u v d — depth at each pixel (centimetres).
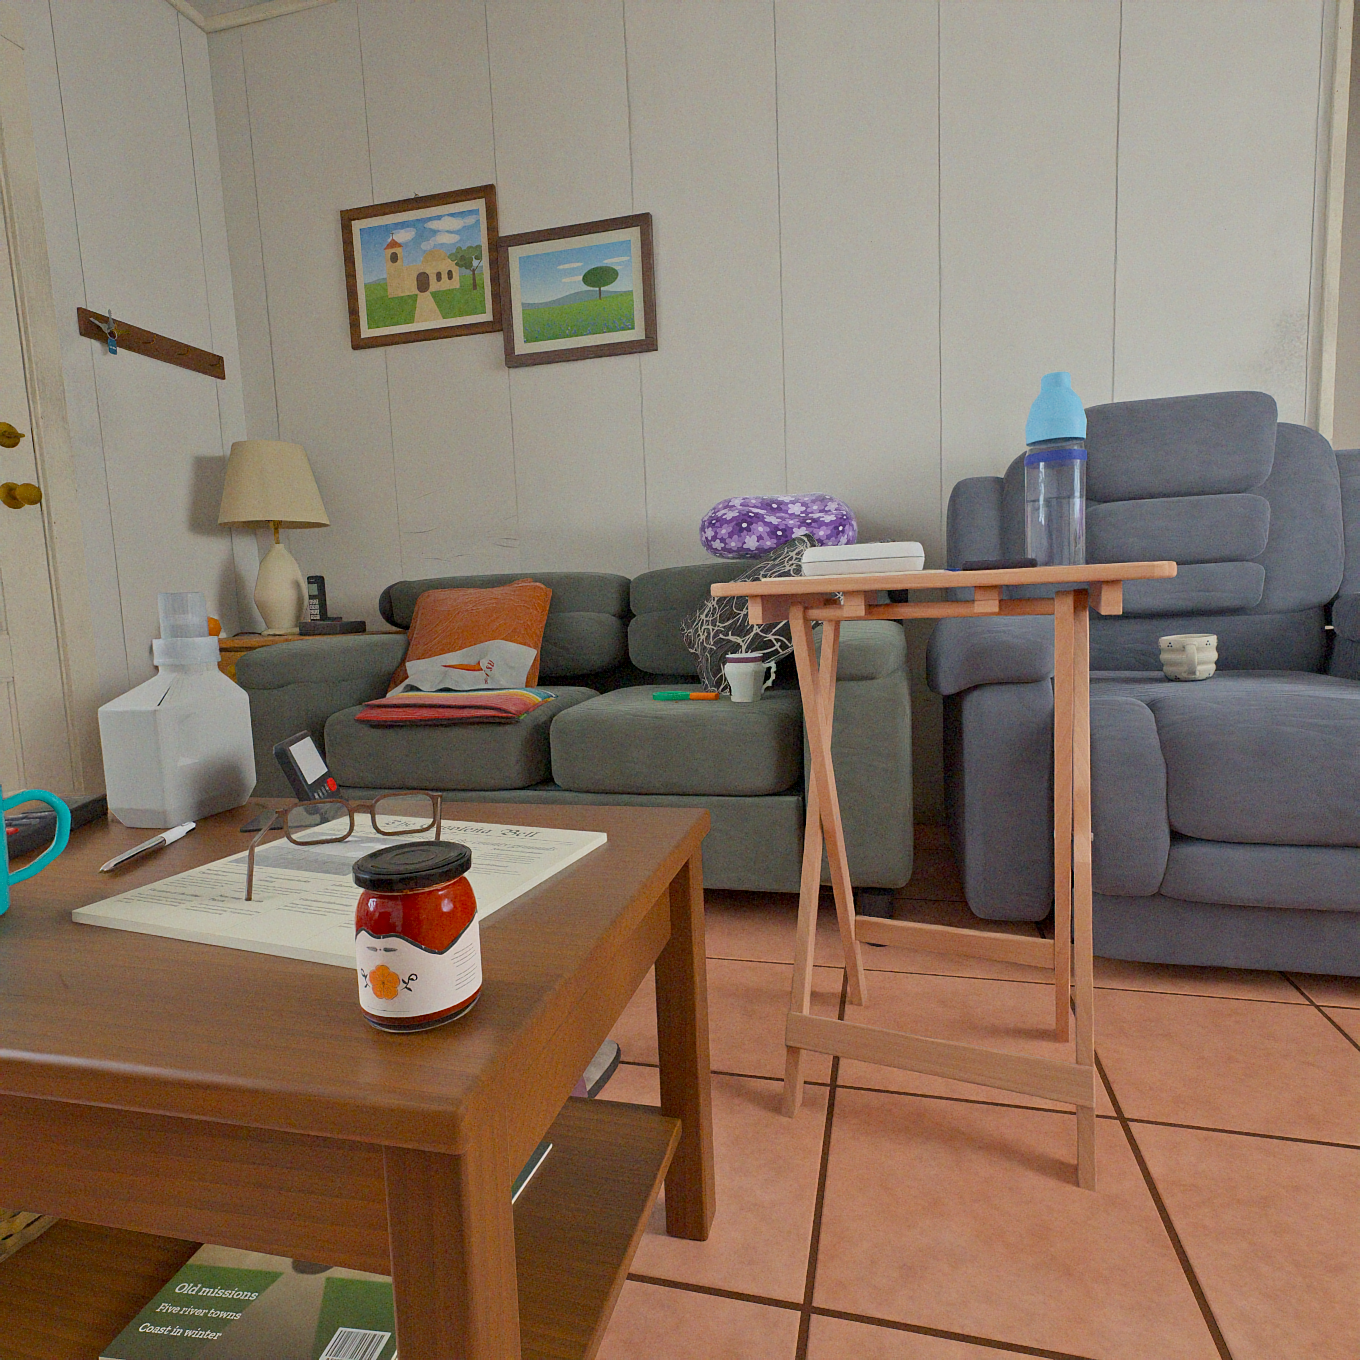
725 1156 94.7
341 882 62.6
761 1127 99.5
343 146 247.9
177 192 243.5
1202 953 126.7
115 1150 44.5
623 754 154.0
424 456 251.8
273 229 256.6
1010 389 209.1
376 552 259.4
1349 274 269.4
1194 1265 77.7
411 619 226.4
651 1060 114.7
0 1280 65.9
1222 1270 77.1
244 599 264.6
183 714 84.4
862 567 106.9
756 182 219.4
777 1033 120.4
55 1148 45.6
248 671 171.4
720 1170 92.4
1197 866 122.2
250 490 231.7
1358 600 157.0
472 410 246.3
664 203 225.9
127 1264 66.7
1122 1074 107.5
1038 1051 113.3
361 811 87.7
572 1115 82.8
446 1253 37.7
